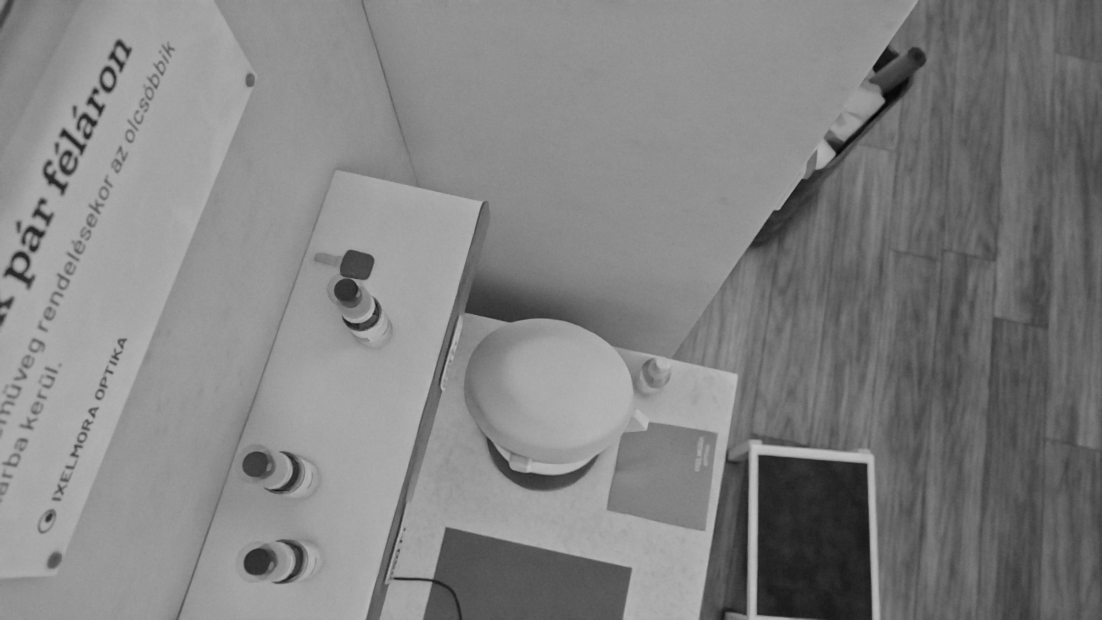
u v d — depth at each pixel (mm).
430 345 591
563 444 669
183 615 525
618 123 693
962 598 1805
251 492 552
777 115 629
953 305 2031
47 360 332
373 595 533
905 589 1805
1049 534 1860
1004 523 1863
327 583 536
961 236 2094
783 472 1654
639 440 978
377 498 555
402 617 901
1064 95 2251
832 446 1901
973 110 2219
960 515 1864
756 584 1585
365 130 687
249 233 506
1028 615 1800
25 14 279
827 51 545
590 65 621
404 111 755
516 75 657
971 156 2172
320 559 530
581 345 669
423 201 627
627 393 683
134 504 437
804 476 1655
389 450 566
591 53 607
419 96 723
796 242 2064
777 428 1908
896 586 1806
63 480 361
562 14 571
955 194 2132
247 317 532
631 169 766
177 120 389
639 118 678
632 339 1306
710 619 1764
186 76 388
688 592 925
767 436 1900
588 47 600
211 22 399
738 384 1937
